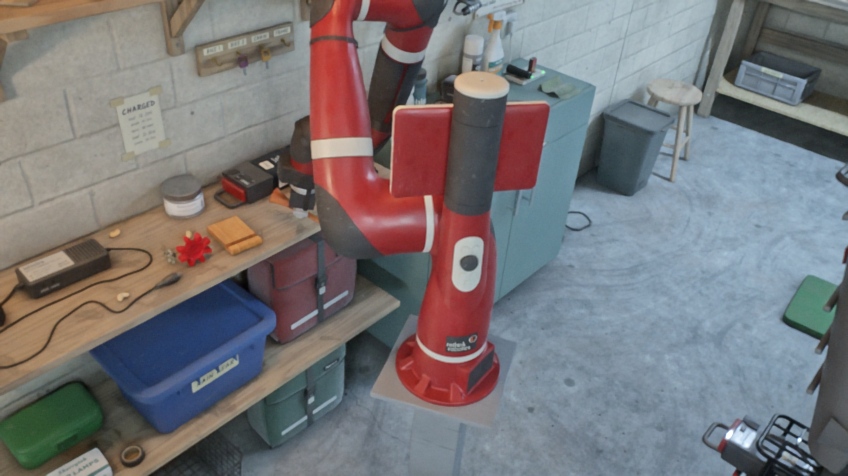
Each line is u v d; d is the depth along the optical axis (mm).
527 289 2989
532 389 2528
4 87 1375
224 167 1887
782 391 2603
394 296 2481
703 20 4182
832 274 3227
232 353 1752
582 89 2571
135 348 1734
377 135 1507
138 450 1708
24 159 1468
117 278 1535
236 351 1760
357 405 2414
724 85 4465
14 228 1517
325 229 1194
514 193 2479
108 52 1503
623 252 3257
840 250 3393
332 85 1156
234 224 1705
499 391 1344
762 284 3129
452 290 1210
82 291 1499
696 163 4021
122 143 1624
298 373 1982
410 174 1119
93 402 1739
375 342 2668
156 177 1736
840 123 4106
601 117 3666
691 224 3492
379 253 1209
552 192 2727
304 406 2256
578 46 3122
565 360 2658
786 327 2901
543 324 2815
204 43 1670
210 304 1882
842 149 4297
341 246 1189
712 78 4398
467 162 1071
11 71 1372
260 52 1789
